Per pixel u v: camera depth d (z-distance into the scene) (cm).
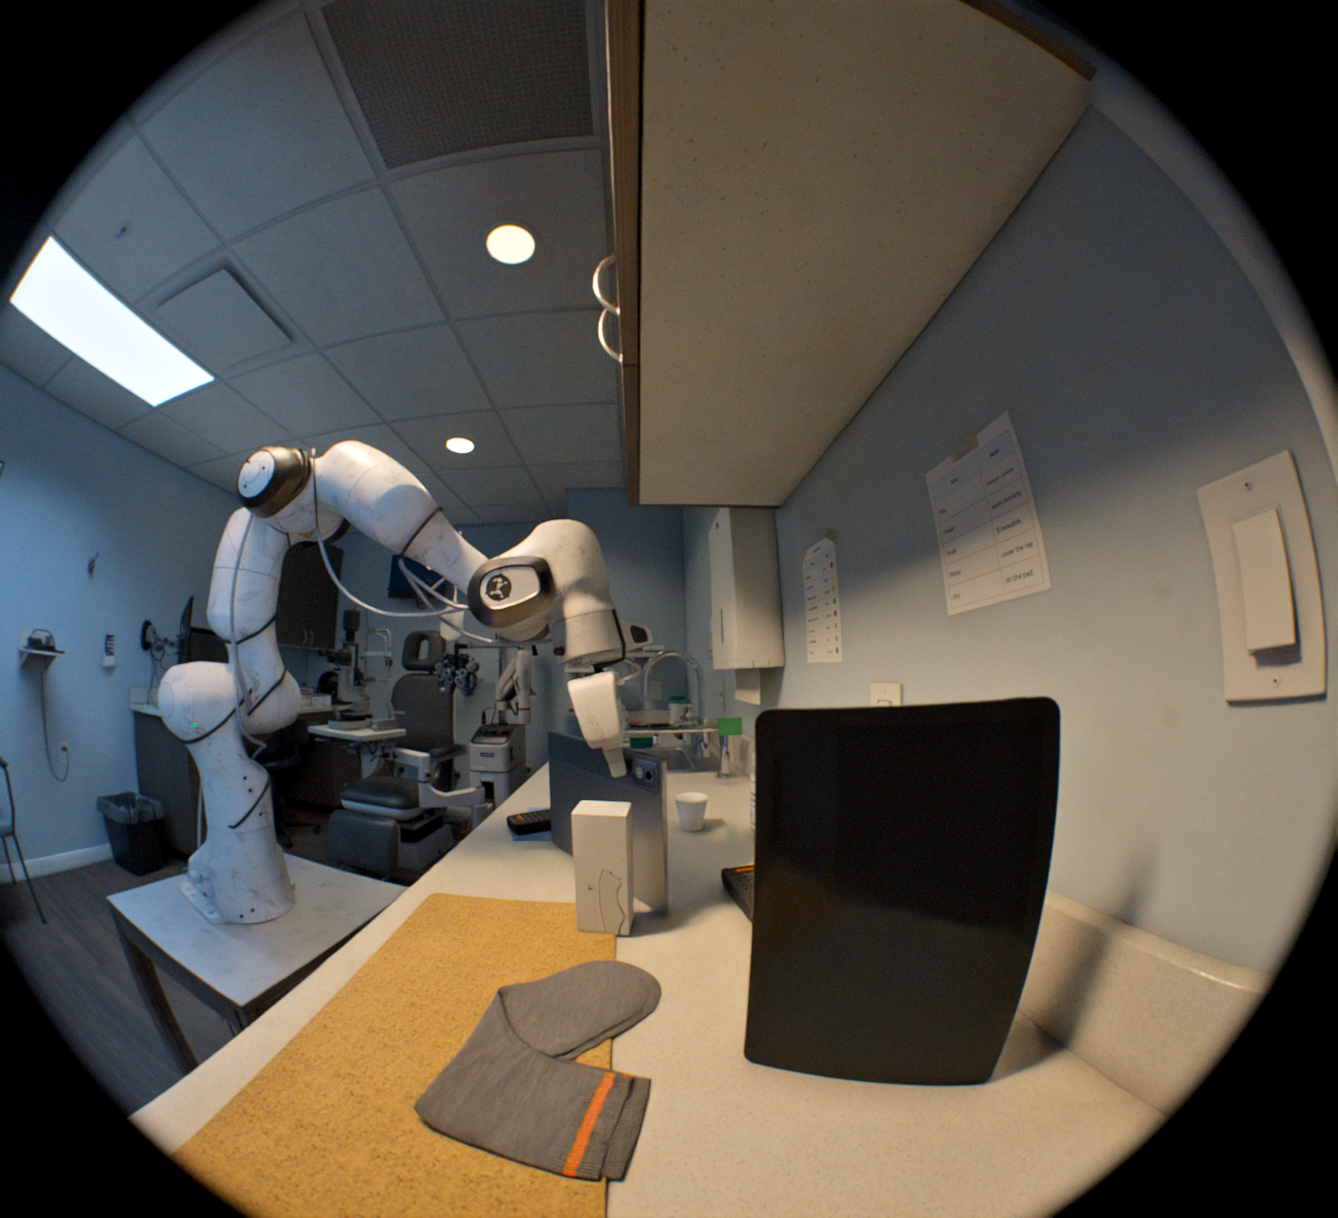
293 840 217.1
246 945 34.2
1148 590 16.2
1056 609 24.1
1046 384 22.3
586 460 250.7
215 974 26.4
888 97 13.7
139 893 32.5
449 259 104.5
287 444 192.3
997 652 30.4
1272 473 6.7
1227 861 7.9
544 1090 17.4
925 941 17.5
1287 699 6.3
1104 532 19.4
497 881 49.7
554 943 36.0
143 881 109.2
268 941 36.9
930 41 8.4
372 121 53.6
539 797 91.8
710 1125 15.2
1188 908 9.5
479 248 102.4
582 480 278.0
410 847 209.2
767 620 89.1
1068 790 21.5
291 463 46.1
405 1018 22.2
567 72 52.6
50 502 90.5
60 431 88.1
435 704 256.1
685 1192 10.4
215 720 41.6
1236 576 9.9
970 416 31.6
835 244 27.4
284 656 299.6
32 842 57.4
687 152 20.4
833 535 63.7
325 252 88.8
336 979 24.8
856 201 22.8
